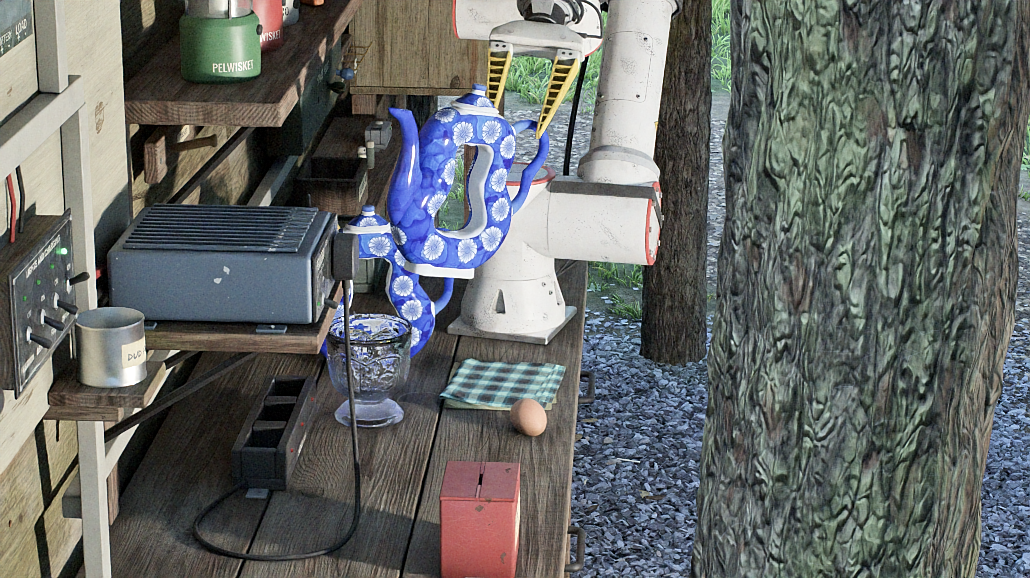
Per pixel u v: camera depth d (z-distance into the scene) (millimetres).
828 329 1072
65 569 2405
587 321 5732
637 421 5083
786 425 1102
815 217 1060
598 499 4647
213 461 2676
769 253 1086
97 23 2294
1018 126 1087
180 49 2568
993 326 1116
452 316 3204
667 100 5264
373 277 3293
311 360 3020
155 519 2511
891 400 1086
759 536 1130
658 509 4593
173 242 2288
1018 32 1058
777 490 1111
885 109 1036
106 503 2298
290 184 3891
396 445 2729
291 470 2629
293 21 2879
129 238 2303
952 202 1059
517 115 7907
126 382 2146
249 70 2554
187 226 2340
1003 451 4916
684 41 5217
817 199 1056
